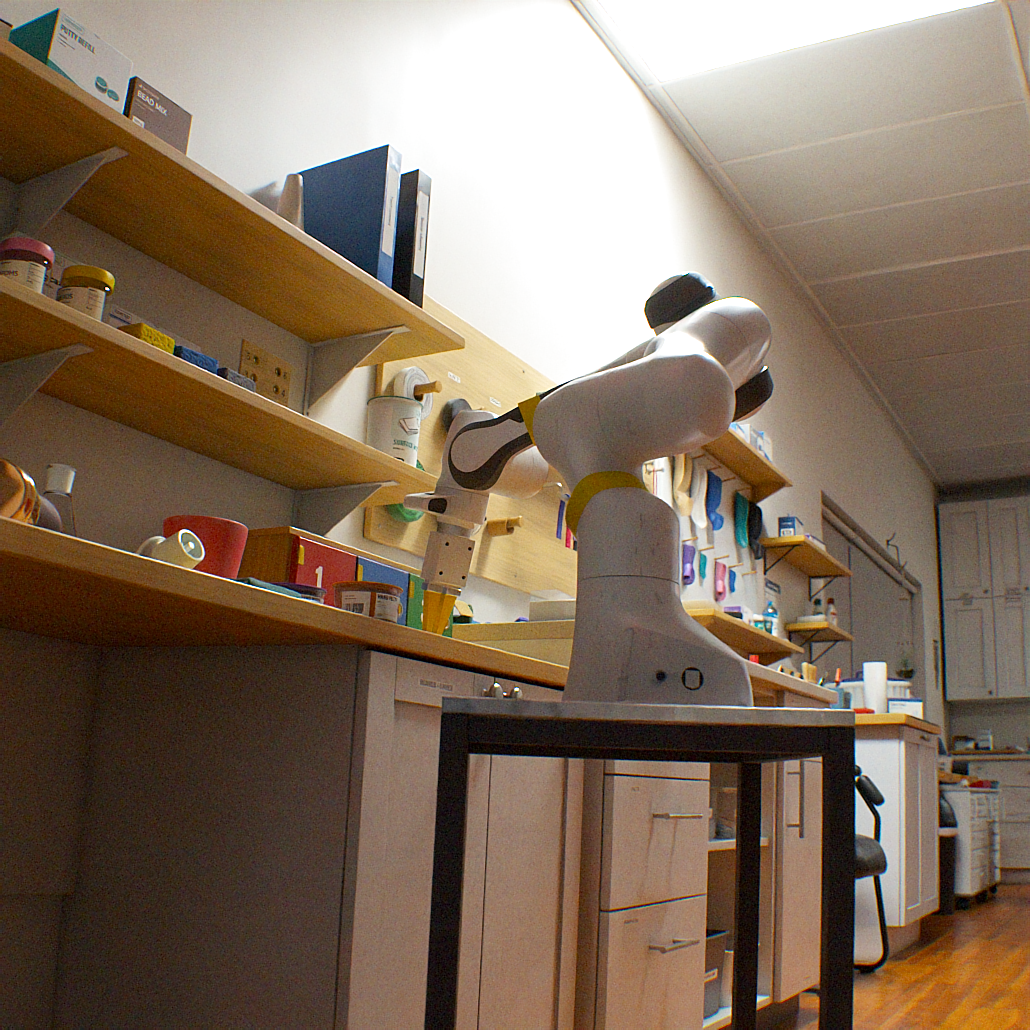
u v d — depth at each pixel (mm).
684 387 1178
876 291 5537
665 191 4140
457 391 2693
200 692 1567
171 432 1852
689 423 1184
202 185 1671
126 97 1686
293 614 1305
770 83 3969
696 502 3966
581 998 1837
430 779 1529
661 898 2045
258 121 2199
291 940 1380
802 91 3999
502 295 2978
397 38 2671
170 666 1610
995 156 4290
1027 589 8155
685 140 4364
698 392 1178
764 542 4624
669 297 1510
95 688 1680
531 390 3014
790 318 5466
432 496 1794
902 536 7417
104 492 1780
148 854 1539
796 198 4739
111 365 1559
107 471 1789
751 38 3720
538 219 3210
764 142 4345
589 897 1882
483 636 2128
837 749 1000
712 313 1389
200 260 1919
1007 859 7525
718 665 1153
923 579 7986
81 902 1582
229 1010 1399
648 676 1138
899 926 4212
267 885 1421
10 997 1502
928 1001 3105
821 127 4212
